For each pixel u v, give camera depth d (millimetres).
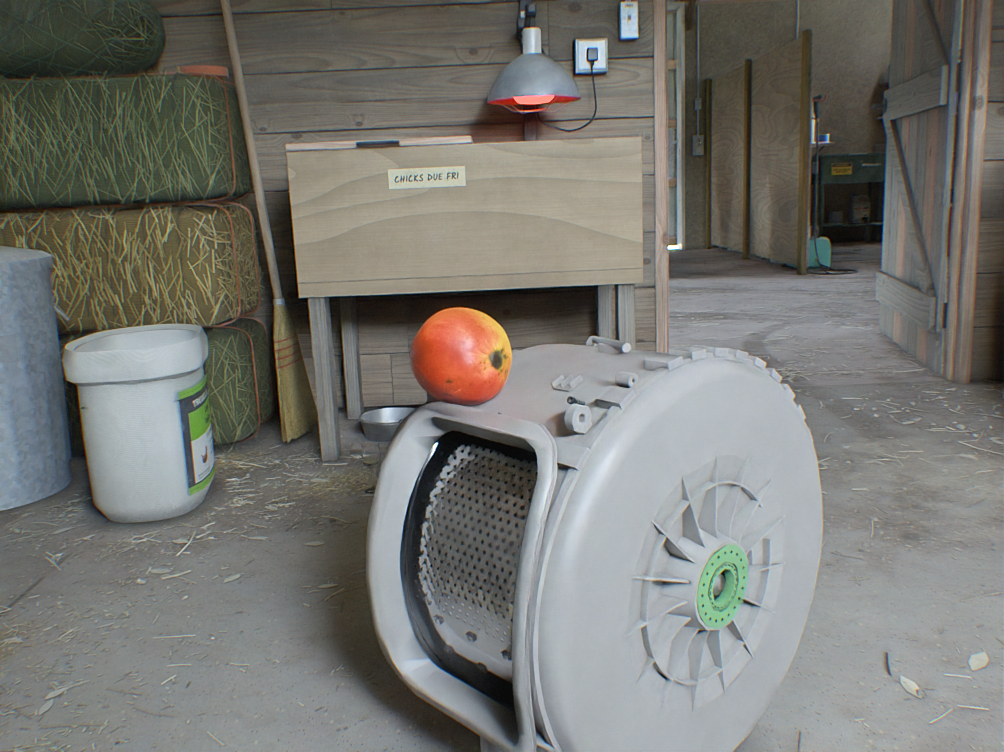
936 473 2226
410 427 1091
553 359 1122
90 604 1704
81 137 2488
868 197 9477
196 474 2169
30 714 1340
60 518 2182
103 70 2623
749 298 5582
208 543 1981
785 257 7195
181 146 2505
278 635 1551
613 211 2404
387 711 1310
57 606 1701
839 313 4830
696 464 1006
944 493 2089
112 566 1878
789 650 1193
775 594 1154
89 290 2577
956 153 3088
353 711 1313
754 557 1132
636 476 940
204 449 2214
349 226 2405
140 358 2011
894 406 2878
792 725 1234
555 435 973
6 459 2245
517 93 2512
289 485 2355
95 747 1254
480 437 1082
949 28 3066
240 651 1502
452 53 2910
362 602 1662
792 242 7011
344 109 2942
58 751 1248
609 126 2962
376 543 1096
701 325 4634
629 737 987
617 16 2893
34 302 2274
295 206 2393
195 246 2546
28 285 2253
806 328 4405
